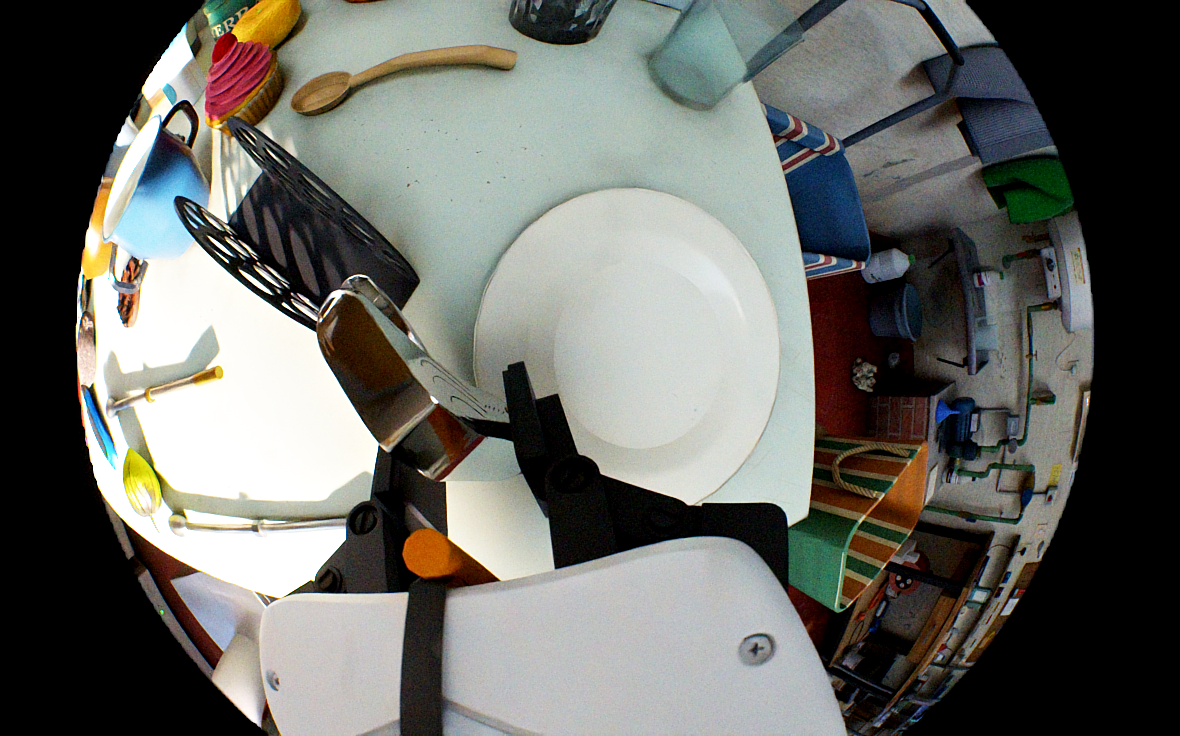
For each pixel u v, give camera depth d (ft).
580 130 0.636
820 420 4.040
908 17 0.596
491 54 0.534
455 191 0.566
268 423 0.445
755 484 0.699
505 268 0.532
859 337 4.409
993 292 2.725
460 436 0.281
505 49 0.555
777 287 0.744
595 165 0.639
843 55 1.150
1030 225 1.669
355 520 0.238
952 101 1.022
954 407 3.083
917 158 1.958
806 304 0.771
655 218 0.610
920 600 3.086
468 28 0.582
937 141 1.577
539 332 0.555
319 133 0.489
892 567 3.098
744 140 0.759
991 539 1.921
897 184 2.562
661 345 0.633
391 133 0.534
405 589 0.243
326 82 0.469
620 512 0.241
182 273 0.380
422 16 0.550
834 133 1.991
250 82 0.325
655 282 0.637
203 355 0.400
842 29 0.952
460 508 0.536
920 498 1.349
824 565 1.179
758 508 0.225
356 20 0.499
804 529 1.329
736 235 0.719
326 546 0.454
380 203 0.527
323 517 0.461
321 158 0.492
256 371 0.444
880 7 0.655
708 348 0.660
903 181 2.460
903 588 3.143
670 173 0.684
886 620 3.683
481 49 0.518
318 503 0.461
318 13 0.459
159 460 0.316
